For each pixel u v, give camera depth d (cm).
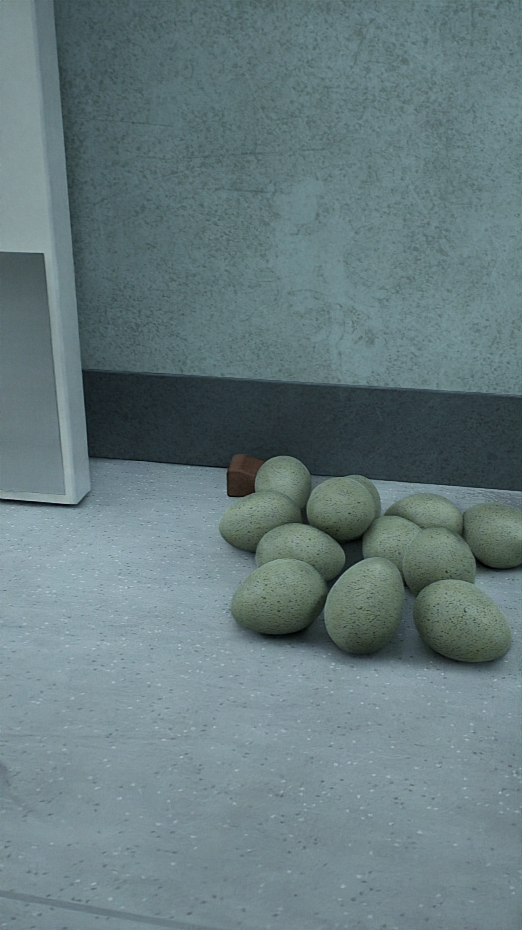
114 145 95.9
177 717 63.1
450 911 47.9
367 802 55.4
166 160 95.3
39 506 96.2
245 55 90.0
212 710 63.8
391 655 70.2
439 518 82.7
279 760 59.0
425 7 85.2
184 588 79.9
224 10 88.8
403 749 60.0
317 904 48.4
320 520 79.3
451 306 94.8
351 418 100.9
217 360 102.3
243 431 104.2
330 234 94.6
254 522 82.6
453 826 53.6
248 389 102.2
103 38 92.1
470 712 63.7
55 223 84.4
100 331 103.9
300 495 90.6
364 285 95.8
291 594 69.6
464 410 98.0
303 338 99.3
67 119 95.9
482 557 82.1
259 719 62.9
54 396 90.4
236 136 93.0
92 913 47.8
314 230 94.8
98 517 93.6
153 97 93.2
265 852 51.7
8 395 91.3
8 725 62.2
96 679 67.2
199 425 105.0
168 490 100.2
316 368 100.3
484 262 92.5
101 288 102.0
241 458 100.0
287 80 90.0
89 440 108.7
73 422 92.1
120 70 92.9
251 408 102.9
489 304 93.9
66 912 47.8
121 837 52.7
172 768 58.2
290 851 51.8
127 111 94.3
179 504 96.7
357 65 88.2
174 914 47.7
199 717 63.1
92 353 105.1
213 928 46.9
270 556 77.2
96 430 108.0
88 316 103.6
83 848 52.0
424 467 101.3
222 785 56.8
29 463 93.8
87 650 70.8
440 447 100.0
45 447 92.7
